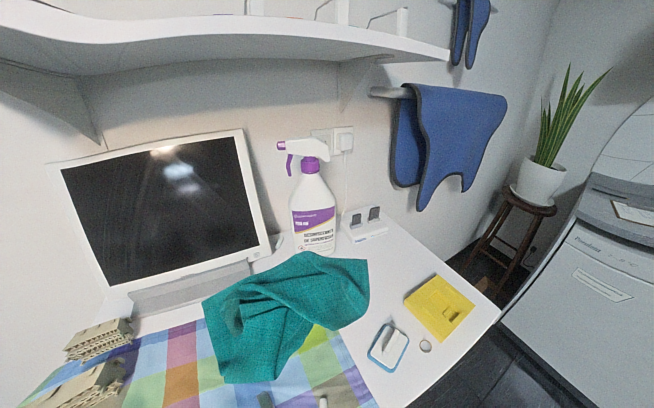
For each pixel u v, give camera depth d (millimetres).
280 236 500
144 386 197
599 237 531
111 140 270
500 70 707
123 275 289
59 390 170
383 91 428
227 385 219
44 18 99
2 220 236
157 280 320
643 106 629
